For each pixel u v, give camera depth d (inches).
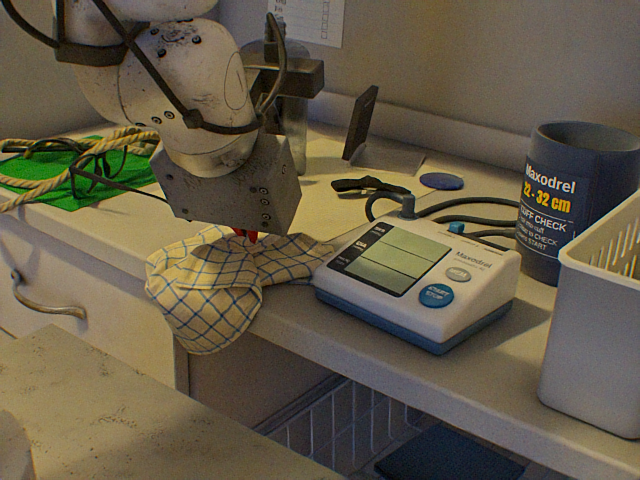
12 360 24.50
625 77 36.52
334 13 46.12
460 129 42.73
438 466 42.49
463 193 37.80
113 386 23.52
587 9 36.70
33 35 19.68
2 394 22.76
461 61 41.90
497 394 22.18
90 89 22.23
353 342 24.60
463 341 24.89
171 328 30.10
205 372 32.19
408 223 27.73
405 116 44.74
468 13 40.78
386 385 23.68
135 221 32.90
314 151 42.90
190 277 27.45
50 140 38.58
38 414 21.99
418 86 44.07
